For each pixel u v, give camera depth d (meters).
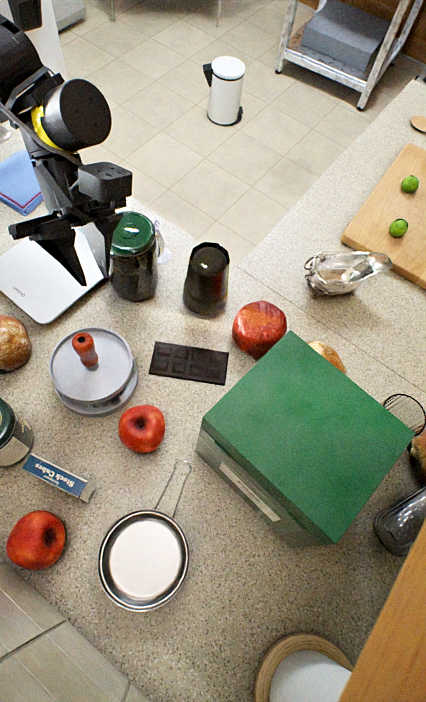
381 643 0.141
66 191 0.503
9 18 1.755
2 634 0.391
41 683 0.367
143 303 0.792
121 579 0.597
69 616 0.574
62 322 0.761
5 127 0.959
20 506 0.626
